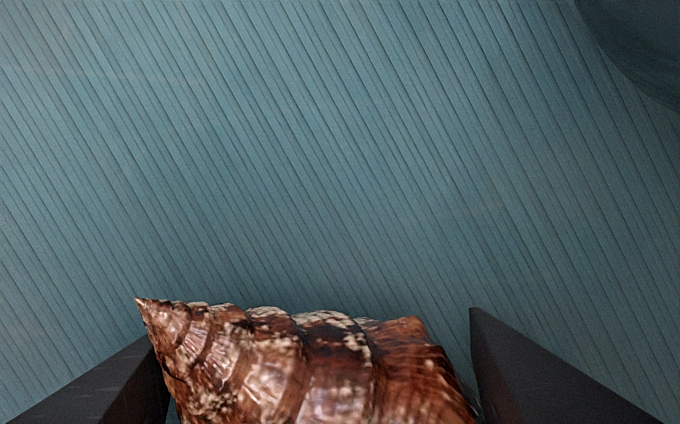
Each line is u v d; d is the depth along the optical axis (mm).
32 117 232
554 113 237
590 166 240
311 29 231
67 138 233
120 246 239
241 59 231
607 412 174
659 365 250
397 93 234
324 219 239
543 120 237
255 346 206
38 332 242
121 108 232
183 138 234
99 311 242
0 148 233
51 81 230
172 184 236
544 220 242
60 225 237
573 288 246
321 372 206
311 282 242
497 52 233
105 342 243
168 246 239
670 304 247
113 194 236
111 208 237
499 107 236
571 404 178
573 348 249
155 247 239
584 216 242
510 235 242
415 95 235
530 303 246
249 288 242
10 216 236
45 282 240
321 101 234
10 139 233
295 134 235
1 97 231
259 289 242
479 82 235
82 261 239
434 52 233
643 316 248
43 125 232
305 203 239
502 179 239
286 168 237
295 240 240
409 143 237
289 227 240
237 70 232
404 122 236
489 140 237
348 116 235
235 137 235
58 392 202
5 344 242
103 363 212
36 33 228
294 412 203
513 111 236
